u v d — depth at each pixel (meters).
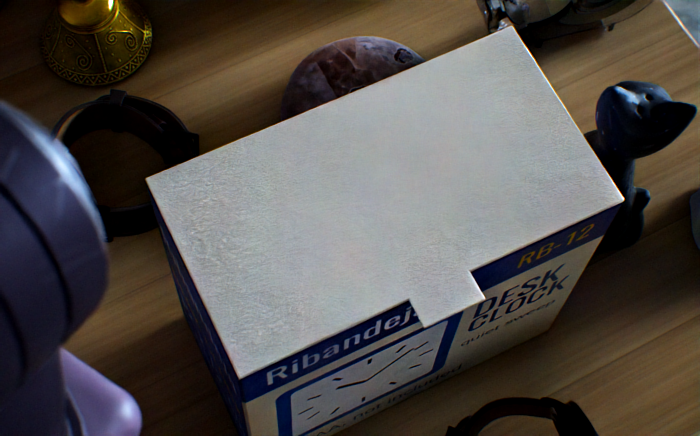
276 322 0.390
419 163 0.417
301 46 0.604
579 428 0.481
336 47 0.586
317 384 0.433
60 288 0.173
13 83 0.588
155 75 0.594
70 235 0.173
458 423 0.502
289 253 0.401
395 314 0.402
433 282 0.399
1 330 0.164
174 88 0.591
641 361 0.541
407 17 0.614
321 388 0.441
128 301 0.543
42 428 0.204
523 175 0.417
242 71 0.597
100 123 0.571
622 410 0.531
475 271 0.404
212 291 0.394
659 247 0.565
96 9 0.564
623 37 0.614
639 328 0.547
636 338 0.545
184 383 0.528
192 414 0.522
